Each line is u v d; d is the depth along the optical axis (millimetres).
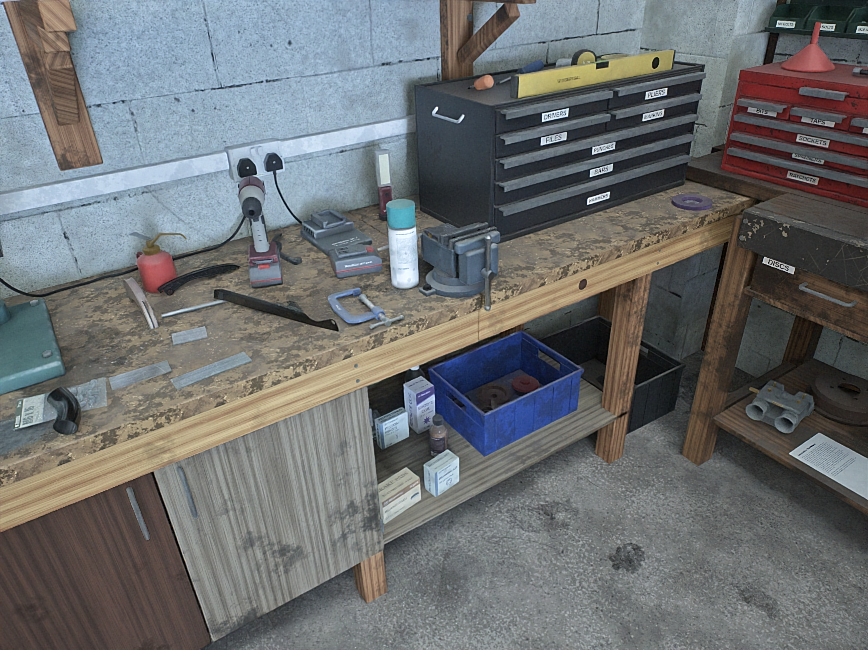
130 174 1572
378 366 1403
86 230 1599
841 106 1679
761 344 2585
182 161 1628
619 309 1966
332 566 1625
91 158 1496
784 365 2379
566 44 2190
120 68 1494
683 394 2574
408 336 1415
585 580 1846
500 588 1834
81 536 1193
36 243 1549
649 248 1778
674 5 2216
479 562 1913
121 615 1321
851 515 2013
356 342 1325
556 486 2167
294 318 1387
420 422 2076
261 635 1735
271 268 1534
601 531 1996
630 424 2353
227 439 1262
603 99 1702
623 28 2303
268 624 1763
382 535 1684
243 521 1398
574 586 1830
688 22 2192
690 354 2815
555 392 2057
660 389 2362
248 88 1672
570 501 2107
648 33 2335
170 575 1348
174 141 1626
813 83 1718
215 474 1304
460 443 2048
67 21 979
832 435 2014
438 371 2143
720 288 1921
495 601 1798
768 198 1883
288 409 1315
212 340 1343
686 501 2088
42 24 988
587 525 2018
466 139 1636
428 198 1885
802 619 1716
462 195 1730
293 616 1781
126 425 1118
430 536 2004
